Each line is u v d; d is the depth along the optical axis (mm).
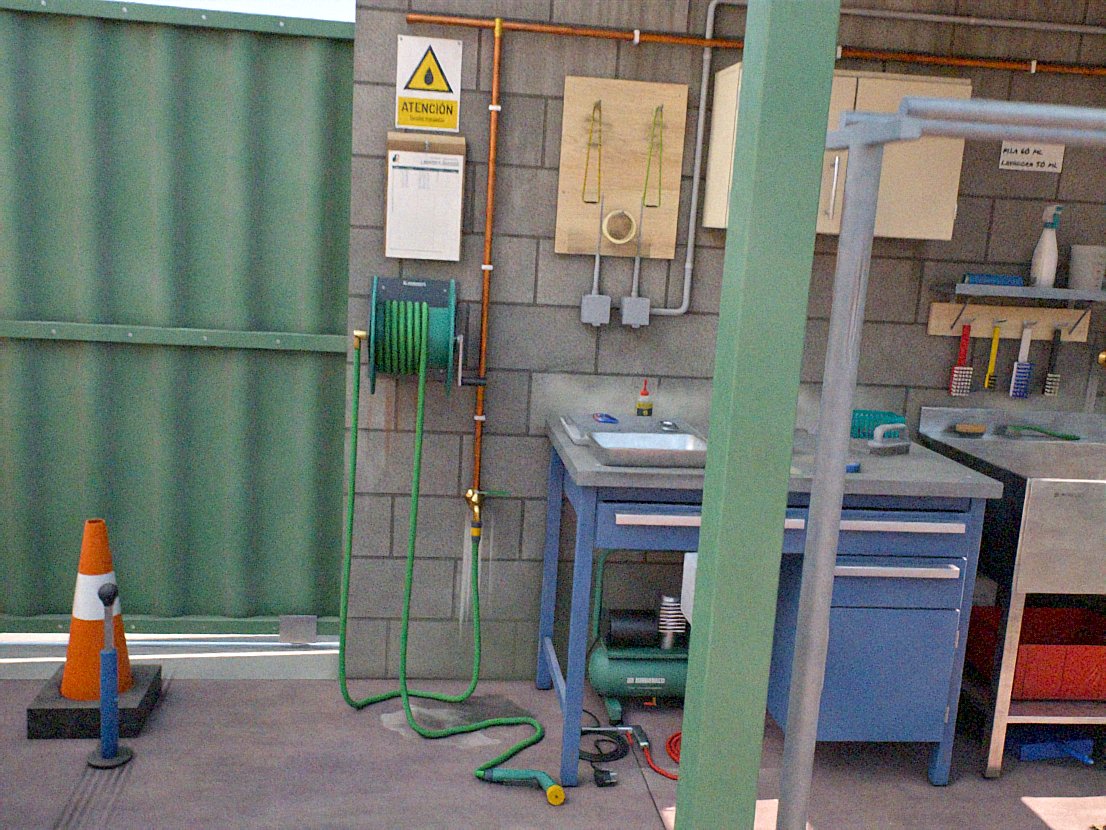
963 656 2819
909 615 2755
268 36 3201
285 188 3288
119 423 3365
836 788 2843
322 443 3437
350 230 3059
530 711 3172
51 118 3175
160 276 3274
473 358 3170
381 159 3031
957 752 3088
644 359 3231
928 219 2985
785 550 2680
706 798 1289
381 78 2990
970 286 3135
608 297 3126
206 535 3464
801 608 1443
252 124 3224
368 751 2884
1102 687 3030
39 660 3328
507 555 3298
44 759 2756
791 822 1487
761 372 1196
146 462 3398
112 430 3365
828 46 1136
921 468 2821
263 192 3283
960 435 3342
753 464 1216
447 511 3249
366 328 3116
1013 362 3371
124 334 3273
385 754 2873
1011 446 3313
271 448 3435
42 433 3344
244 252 3289
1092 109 1262
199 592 3497
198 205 3269
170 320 3302
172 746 2853
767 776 2881
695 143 3126
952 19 3124
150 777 2697
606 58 3051
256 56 3198
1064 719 2931
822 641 1440
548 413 3228
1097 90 3236
